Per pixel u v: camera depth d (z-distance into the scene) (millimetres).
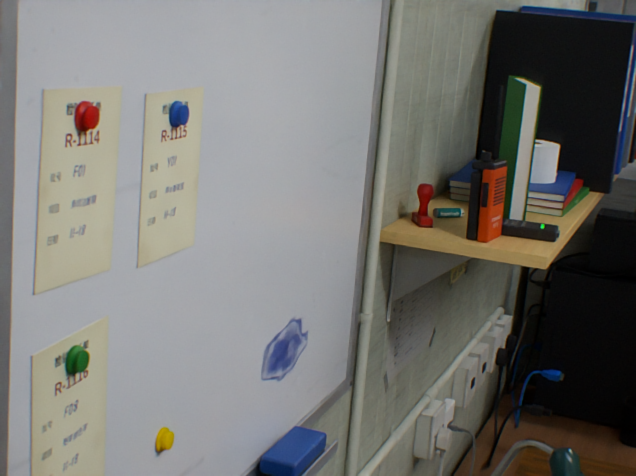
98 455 877
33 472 791
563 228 1694
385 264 1640
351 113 1339
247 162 1066
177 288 966
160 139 890
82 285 815
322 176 1276
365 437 1691
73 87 762
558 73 2028
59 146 755
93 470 873
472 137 2071
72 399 825
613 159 2021
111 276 854
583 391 2679
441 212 1684
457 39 1837
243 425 1168
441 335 2095
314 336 1343
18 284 738
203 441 1074
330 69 1244
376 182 1503
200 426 1061
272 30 1071
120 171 841
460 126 1962
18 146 713
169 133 903
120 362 890
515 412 2702
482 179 1531
